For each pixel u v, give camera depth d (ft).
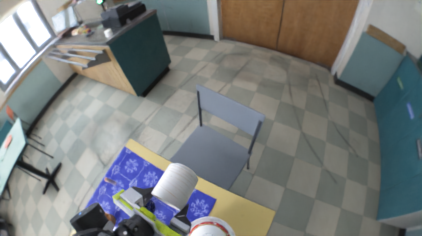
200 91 2.828
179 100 6.146
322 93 5.674
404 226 2.037
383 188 3.010
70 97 7.476
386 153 3.405
